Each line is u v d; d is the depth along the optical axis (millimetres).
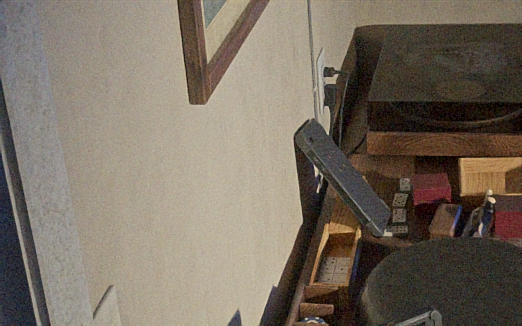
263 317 1632
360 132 2294
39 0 833
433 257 1670
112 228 997
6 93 761
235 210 1451
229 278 1426
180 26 1193
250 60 1520
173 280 1184
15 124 773
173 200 1179
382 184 2080
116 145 1003
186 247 1230
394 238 1900
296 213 1876
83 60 922
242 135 1482
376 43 2570
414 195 1943
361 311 1594
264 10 1602
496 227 1860
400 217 1947
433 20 2516
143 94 1075
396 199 2007
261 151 1599
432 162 2144
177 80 1185
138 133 1063
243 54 1479
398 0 2512
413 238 1895
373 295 1592
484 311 1534
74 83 903
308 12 1944
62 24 877
